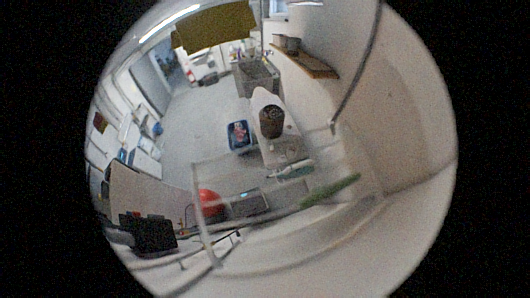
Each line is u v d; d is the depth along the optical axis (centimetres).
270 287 14.2
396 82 20.8
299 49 72.3
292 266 22.1
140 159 110.9
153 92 177.7
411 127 20.7
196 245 58.9
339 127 69.0
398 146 29.4
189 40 41.7
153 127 192.5
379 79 28.6
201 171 170.4
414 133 19.6
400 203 20.7
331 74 51.9
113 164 25.0
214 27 41.8
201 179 164.5
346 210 57.2
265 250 42.4
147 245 18.0
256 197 103.2
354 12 14.0
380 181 42.4
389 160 35.6
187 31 34.4
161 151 186.9
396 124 28.3
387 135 34.7
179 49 159.5
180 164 174.8
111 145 55.4
